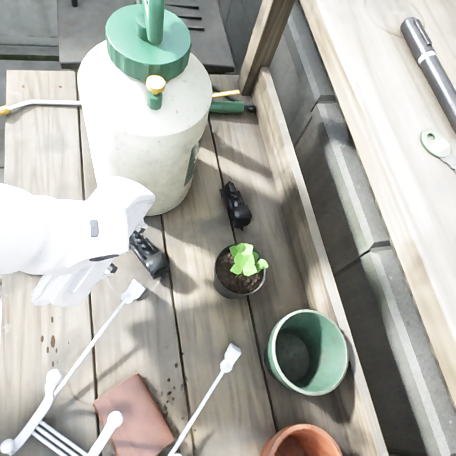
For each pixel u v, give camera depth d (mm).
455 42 351
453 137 296
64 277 496
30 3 1682
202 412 604
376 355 846
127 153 536
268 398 635
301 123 1079
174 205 724
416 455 757
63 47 877
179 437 583
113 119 490
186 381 618
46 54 1875
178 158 573
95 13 934
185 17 992
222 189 769
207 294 685
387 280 781
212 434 594
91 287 556
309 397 650
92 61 501
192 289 682
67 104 777
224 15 1654
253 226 764
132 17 468
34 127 746
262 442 605
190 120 517
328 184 972
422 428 709
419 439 740
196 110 521
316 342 653
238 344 660
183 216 738
